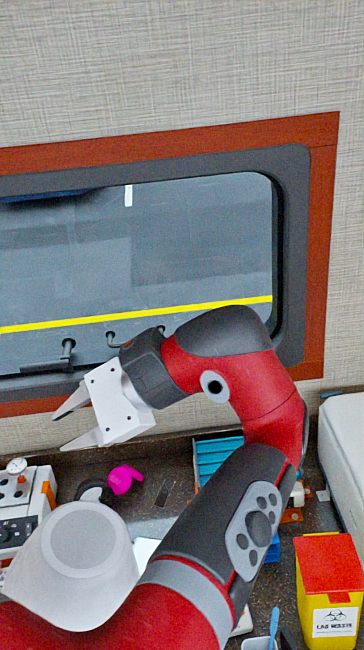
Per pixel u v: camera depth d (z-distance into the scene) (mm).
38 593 719
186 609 424
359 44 894
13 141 929
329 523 1139
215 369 651
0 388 1205
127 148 945
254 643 882
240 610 462
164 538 499
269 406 650
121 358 686
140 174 968
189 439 1317
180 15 850
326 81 920
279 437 626
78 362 1240
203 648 415
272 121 941
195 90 909
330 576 854
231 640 964
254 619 989
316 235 1066
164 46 871
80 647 394
